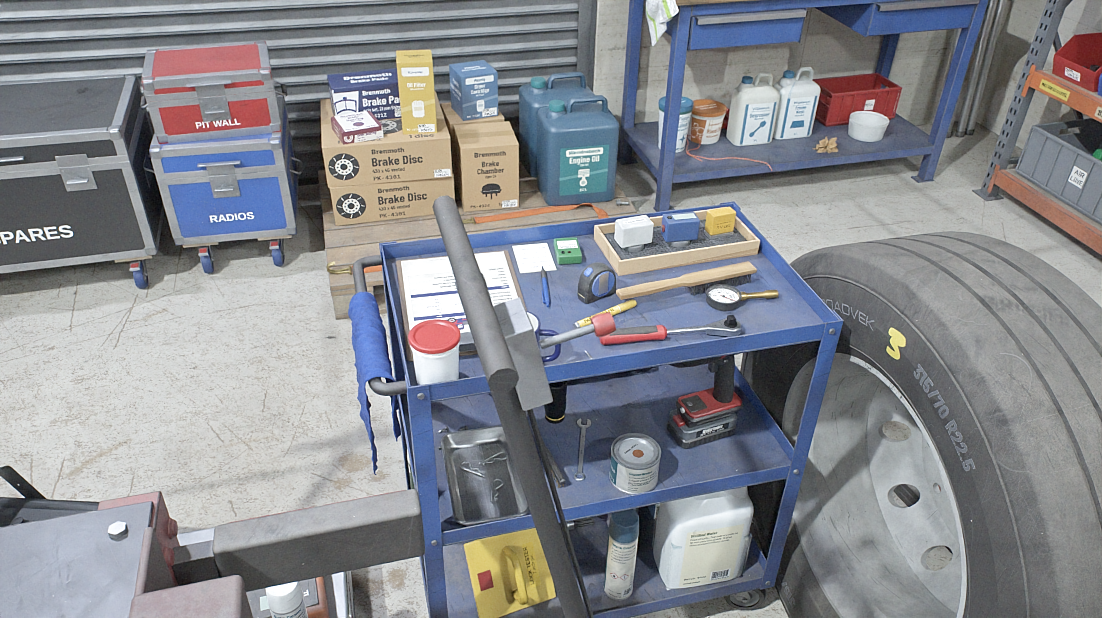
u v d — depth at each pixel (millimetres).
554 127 3227
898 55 4208
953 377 1327
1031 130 3602
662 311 1615
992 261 1475
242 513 2289
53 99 2972
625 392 1967
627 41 3752
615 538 1820
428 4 3573
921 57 4249
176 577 1170
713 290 1654
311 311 3041
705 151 3763
